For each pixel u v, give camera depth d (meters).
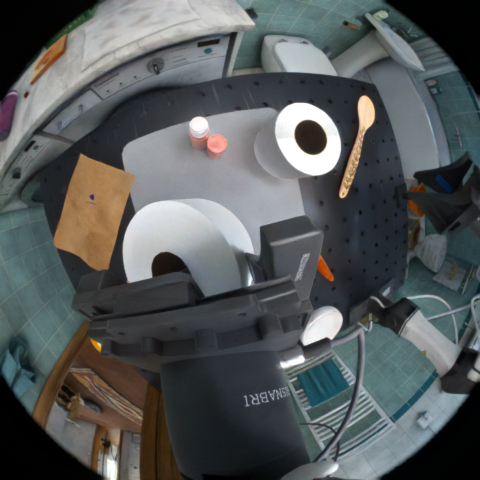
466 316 0.570
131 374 1.355
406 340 0.938
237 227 0.190
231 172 0.284
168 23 0.168
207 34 0.221
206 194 0.284
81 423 1.392
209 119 0.256
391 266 0.423
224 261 0.156
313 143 0.236
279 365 0.064
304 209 0.326
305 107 0.188
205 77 0.454
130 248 0.183
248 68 0.959
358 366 0.065
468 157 0.070
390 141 0.333
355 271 0.388
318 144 0.224
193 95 0.243
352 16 0.266
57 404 0.737
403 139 1.181
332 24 0.406
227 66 0.428
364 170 0.334
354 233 0.362
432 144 0.843
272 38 0.582
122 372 1.331
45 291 0.544
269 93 0.264
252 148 0.280
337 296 0.393
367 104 0.289
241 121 0.266
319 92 0.276
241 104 0.262
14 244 0.372
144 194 0.264
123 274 0.289
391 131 0.327
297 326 0.052
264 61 0.752
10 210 0.341
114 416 1.552
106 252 0.267
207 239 0.155
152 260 0.177
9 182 0.223
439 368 0.133
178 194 0.276
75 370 1.211
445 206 0.126
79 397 1.318
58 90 0.151
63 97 0.173
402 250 0.422
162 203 0.160
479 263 0.736
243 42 0.634
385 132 0.324
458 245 1.135
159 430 0.714
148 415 0.885
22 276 0.395
